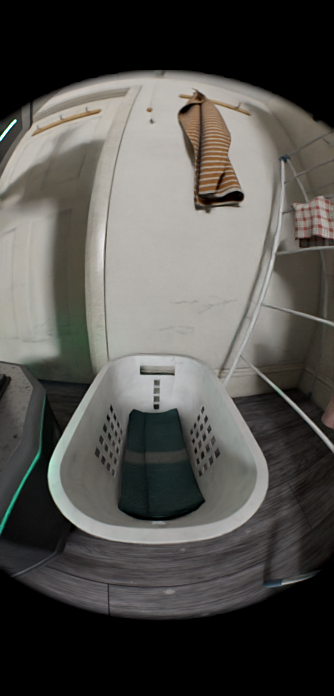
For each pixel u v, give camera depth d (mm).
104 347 526
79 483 154
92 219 375
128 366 481
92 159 318
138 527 88
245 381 614
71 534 127
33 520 68
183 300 504
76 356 635
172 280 480
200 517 138
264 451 360
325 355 500
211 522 89
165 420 491
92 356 539
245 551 90
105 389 364
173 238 431
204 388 406
